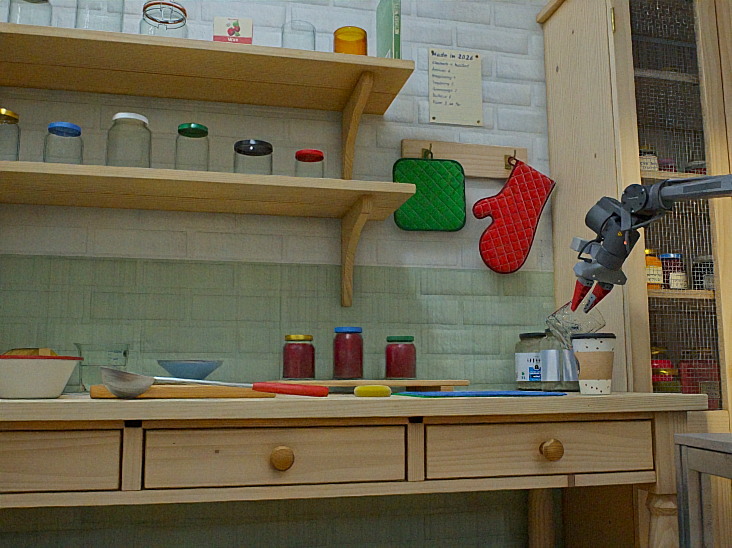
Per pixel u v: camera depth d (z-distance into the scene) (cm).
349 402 111.4
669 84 173.5
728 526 155.3
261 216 175.1
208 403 106.5
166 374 165.0
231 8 180.6
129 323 164.9
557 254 188.7
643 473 124.3
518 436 120.0
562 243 186.2
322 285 176.2
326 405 110.5
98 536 157.0
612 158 164.0
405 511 173.4
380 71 158.9
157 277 167.5
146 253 167.7
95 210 166.3
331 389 173.4
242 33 155.7
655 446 125.4
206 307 169.2
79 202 161.2
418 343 180.0
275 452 106.9
